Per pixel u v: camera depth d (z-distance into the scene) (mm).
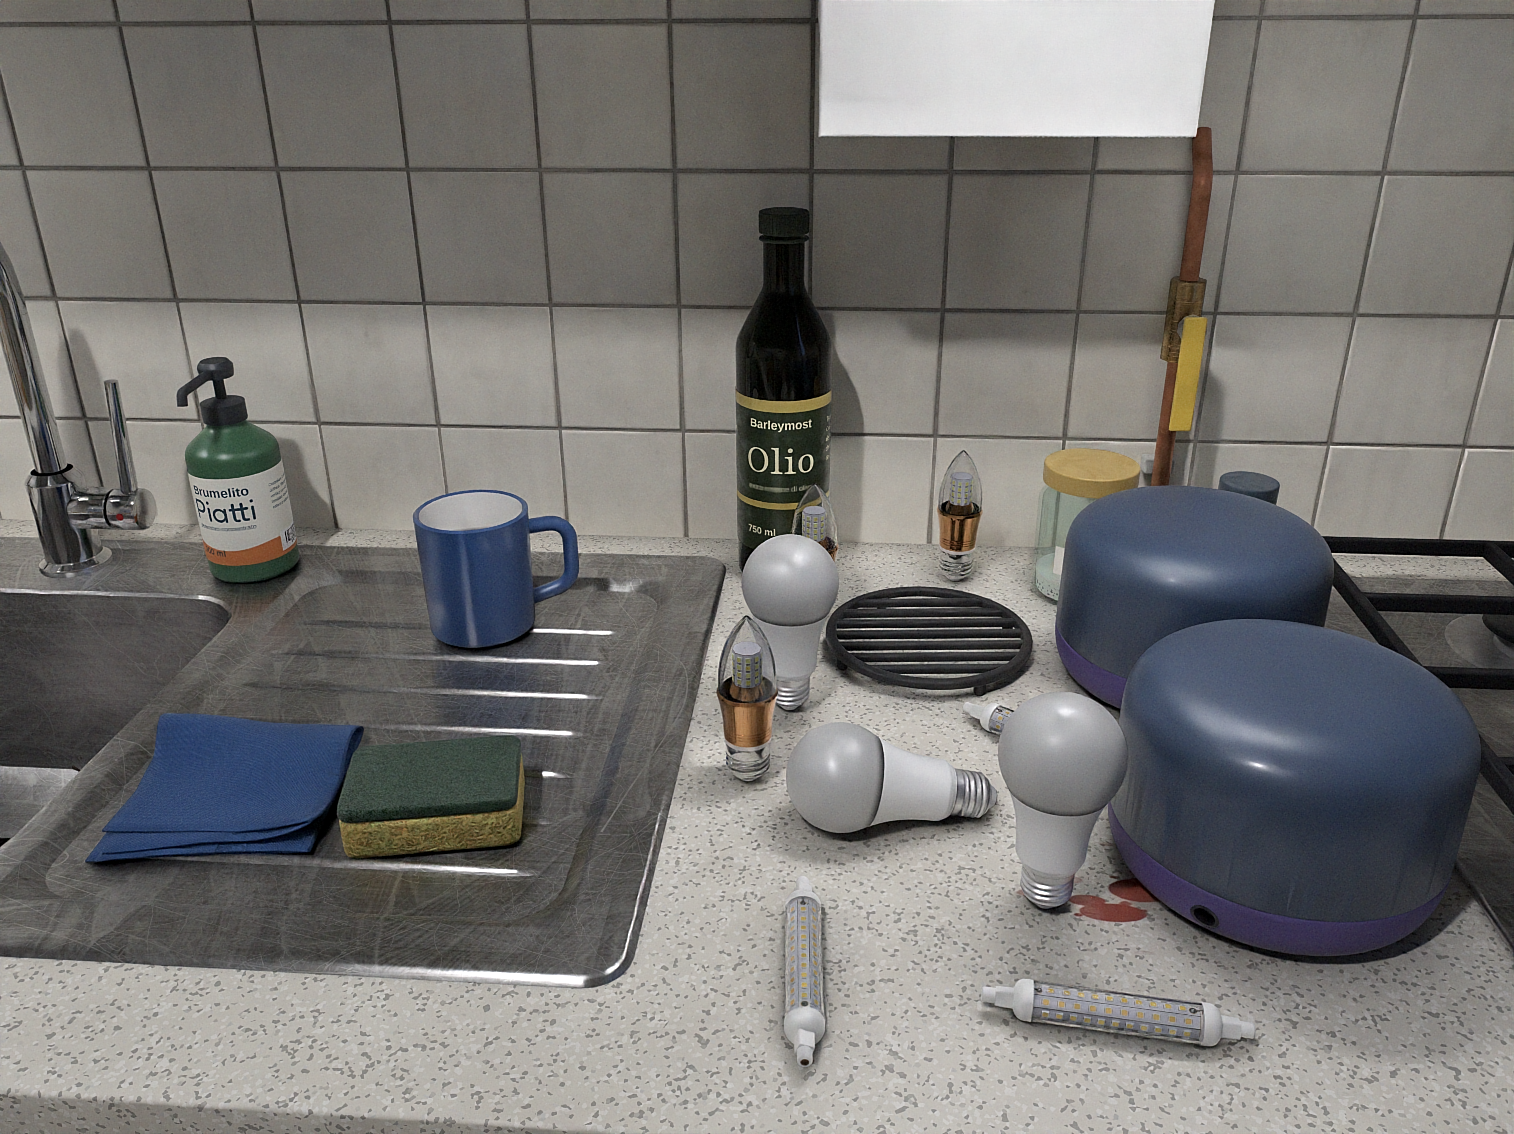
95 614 957
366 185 941
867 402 982
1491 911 608
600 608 934
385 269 968
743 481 935
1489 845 654
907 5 715
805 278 945
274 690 827
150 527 1072
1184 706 584
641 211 933
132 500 957
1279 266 912
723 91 892
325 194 947
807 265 941
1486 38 838
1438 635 866
